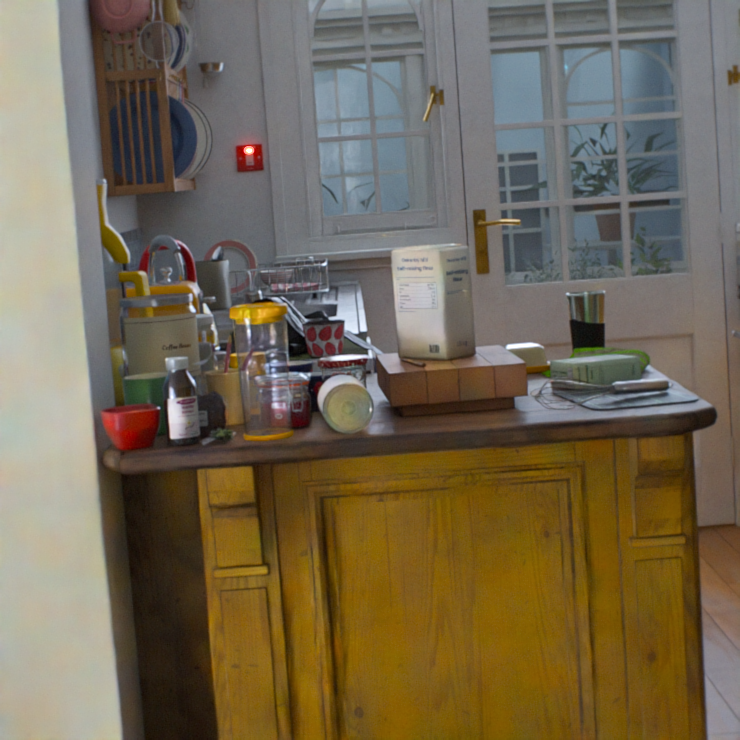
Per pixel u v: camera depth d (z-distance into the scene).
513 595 2.874
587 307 3.460
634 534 2.824
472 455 2.835
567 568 2.864
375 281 5.845
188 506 3.600
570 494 2.842
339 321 3.675
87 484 2.763
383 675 2.885
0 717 2.802
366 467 2.835
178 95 5.487
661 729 2.870
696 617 2.857
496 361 2.936
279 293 5.371
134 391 2.872
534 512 2.859
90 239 2.855
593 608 2.865
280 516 2.841
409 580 2.869
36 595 2.781
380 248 5.831
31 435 2.753
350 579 2.867
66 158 2.707
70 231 2.720
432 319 2.999
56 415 2.750
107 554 2.794
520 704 2.894
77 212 2.737
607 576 2.859
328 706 2.869
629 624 2.856
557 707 2.895
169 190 5.055
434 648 2.882
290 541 2.846
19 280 2.727
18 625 2.786
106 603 2.784
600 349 3.344
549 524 2.862
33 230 2.719
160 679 3.639
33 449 2.756
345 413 2.754
